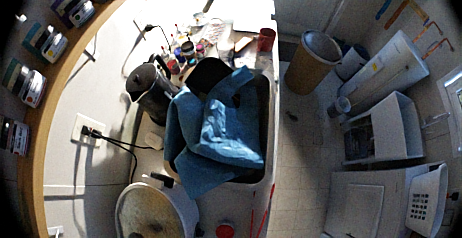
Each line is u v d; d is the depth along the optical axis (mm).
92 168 285
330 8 1266
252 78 412
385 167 988
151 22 475
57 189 137
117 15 286
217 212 427
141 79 337
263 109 420
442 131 320
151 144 470
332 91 1605
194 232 326
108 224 298
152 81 339
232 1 904
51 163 137
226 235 349
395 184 466
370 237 463
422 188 268
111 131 381
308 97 1569
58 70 84
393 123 660
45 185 101
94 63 265
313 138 1412
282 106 1529
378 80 891
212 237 393
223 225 366
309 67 1120
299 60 1174
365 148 1228
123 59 387
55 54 81
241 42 646
